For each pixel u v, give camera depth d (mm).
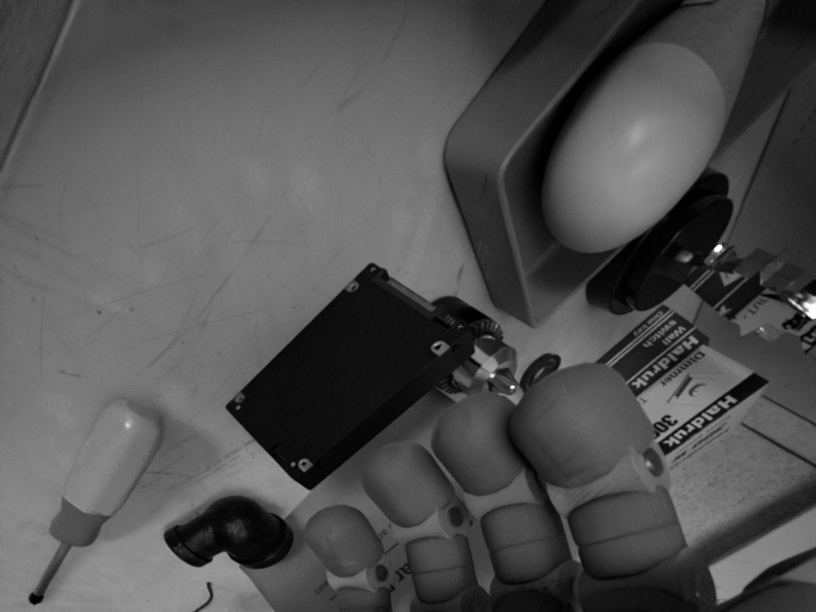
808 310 205
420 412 259
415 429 261
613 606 65
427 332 163
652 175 150
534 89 135
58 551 219
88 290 138
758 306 222
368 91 131
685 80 135
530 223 199
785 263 202
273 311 175
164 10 100
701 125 142
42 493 194
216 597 367
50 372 153
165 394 183
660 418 324
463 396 296
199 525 243
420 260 189
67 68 100
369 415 170
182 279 149
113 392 171
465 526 98
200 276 151
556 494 73
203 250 145
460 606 93
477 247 192
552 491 74
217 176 130
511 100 138
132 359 164
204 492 247
